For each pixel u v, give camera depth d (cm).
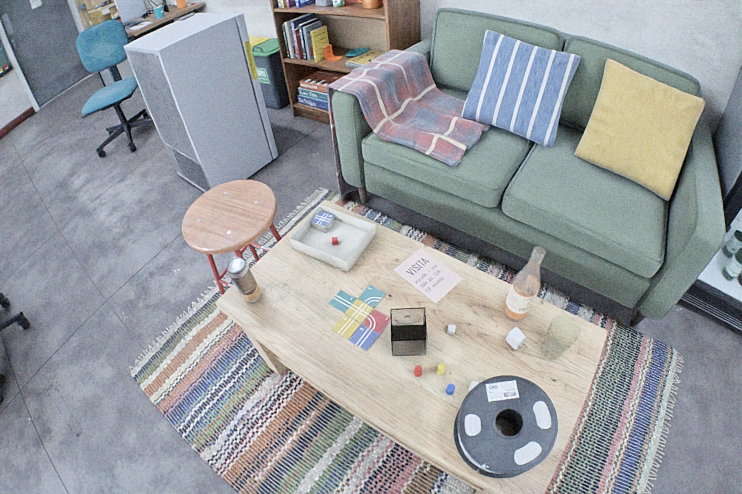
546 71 120.2
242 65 163.3
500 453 60.5
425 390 76.8
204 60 146.0
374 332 86.8
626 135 108.8
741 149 86.7
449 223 146.7
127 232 181.1
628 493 85.5
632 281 108.1
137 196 202.0
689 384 105.2
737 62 95.7
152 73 144.1
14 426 105.8
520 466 58.4
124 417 113.8
